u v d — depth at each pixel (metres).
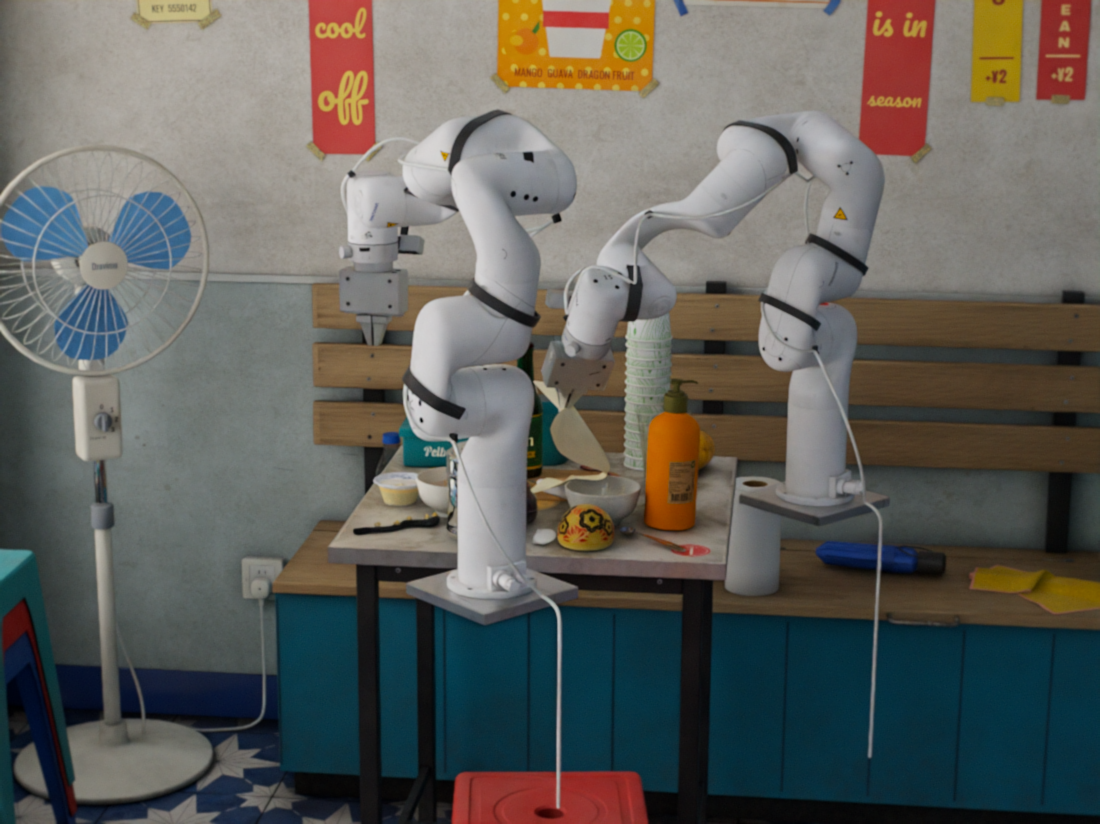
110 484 4.239
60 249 3.771
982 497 4.033
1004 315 3.886
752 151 3.050
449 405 2.703
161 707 4.346
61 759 3.687
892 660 3.729
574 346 3.103
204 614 4.287
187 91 4.020
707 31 3.876
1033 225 3.895
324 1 3.945
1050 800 3.760
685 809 3.155
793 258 3.109
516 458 2.781
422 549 3.070
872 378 3.945
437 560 3.065
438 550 3.065
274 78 3.994
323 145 4.014
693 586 3.065
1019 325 3.888
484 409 2.739
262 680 4.304
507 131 2.775
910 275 3.945
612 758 3.839
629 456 3.508
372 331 3.125
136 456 4.217
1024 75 3.829
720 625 3.751
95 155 4.074
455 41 3.936
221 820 3.852
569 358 3.143
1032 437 3.938
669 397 3.139
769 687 3.769
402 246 3.167
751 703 3.781
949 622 3.640
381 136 3.998
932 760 3.767
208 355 4.146
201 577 4.267
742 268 3.980
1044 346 3.892
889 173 3.902
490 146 2.760
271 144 4.027
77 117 4.059
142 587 4.288
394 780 3.935
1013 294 3.931
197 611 4.287
